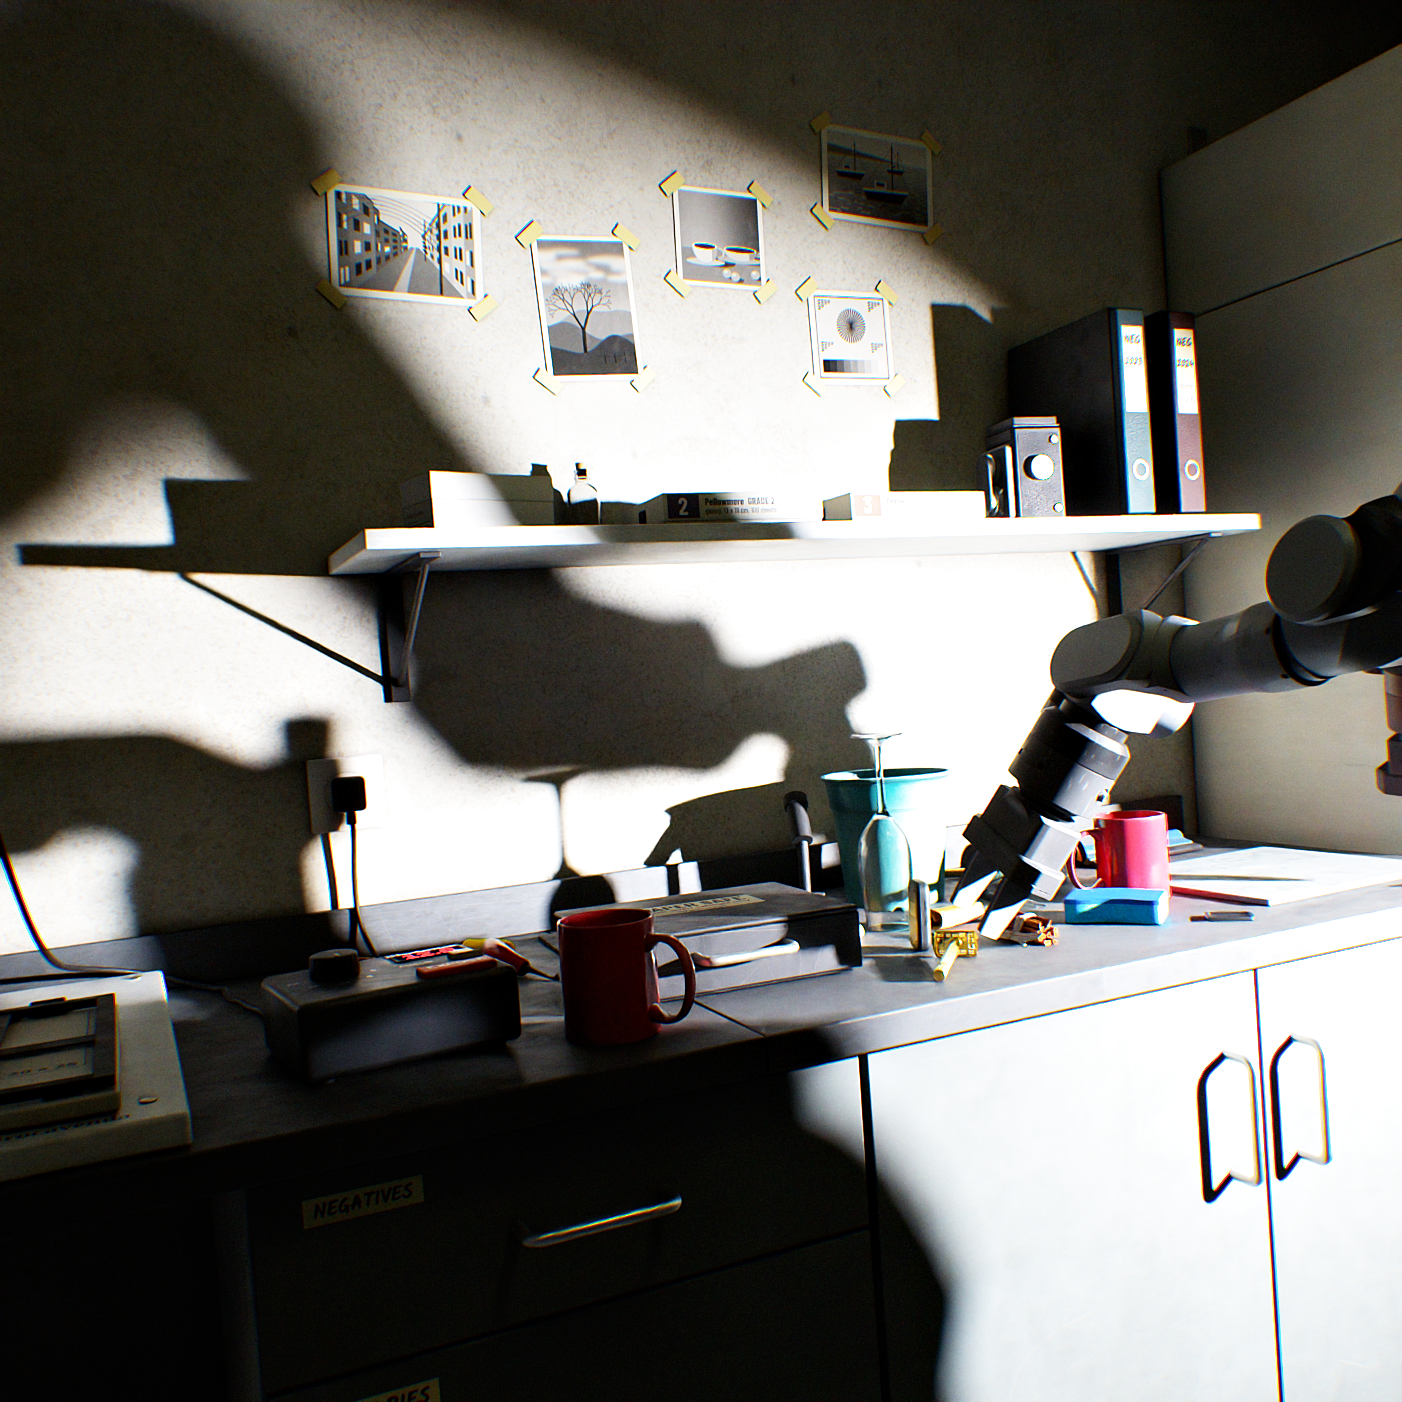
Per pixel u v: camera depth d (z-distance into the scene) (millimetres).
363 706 1501
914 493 1590
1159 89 2010
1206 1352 1273
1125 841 1479
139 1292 1400
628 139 1641
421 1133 929
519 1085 962
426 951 1151
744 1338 1061
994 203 1878
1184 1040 1262
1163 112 2014
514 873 1576
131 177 1400
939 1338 1141
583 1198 1003
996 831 1203
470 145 1556
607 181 1629
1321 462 1778
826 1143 1094
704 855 1682
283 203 1465
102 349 1387
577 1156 1002
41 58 1364
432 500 1332
